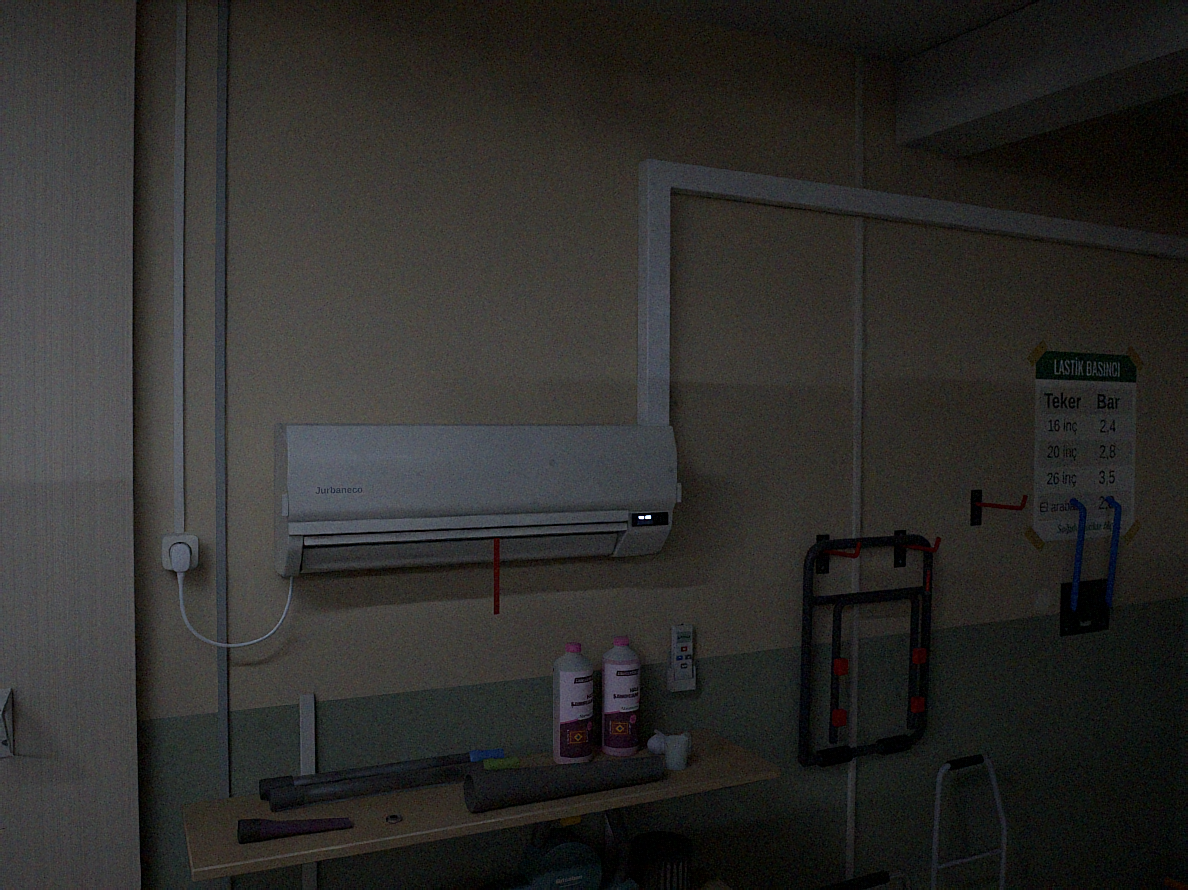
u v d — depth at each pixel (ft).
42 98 5.509
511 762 6.564
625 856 6.798
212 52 6.098
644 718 7.552
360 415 6.561
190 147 6.059
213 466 6.166
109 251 5.685
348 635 6.558
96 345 5.668
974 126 7.902
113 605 5.738
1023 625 9.332
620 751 6.977
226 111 6.145
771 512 8.021
